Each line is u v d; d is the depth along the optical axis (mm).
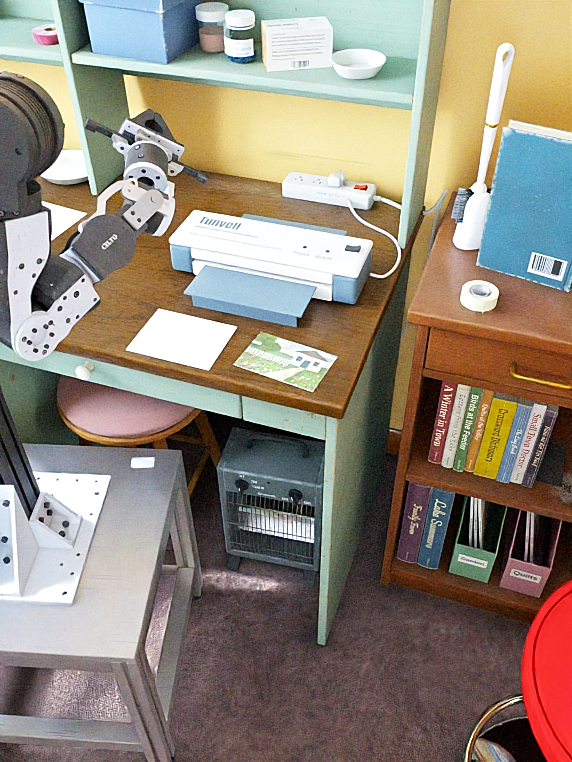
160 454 1332
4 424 1030
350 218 1384
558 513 1314
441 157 1376
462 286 1149
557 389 1131
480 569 1550
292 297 1151
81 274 832
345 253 1173
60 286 822
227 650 1548
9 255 752
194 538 1515
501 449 1315
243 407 1129
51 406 1601
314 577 1657
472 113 1303
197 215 1267
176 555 1512
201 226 1240
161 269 1266
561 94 1232
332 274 1152
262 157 1505
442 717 1440
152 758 1316
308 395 1029
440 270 1183
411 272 1567
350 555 1633
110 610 1103
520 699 1274
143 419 1400
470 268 1186
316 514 1511
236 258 1191
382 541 1745
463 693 1474
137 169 925
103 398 1431
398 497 1434
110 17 1219
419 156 1212
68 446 1350
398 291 1416
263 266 1183
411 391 1237
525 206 1087
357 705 1459
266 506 1632
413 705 1458
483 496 1352
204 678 1504
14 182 700
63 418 1449
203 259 1217
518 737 1394
